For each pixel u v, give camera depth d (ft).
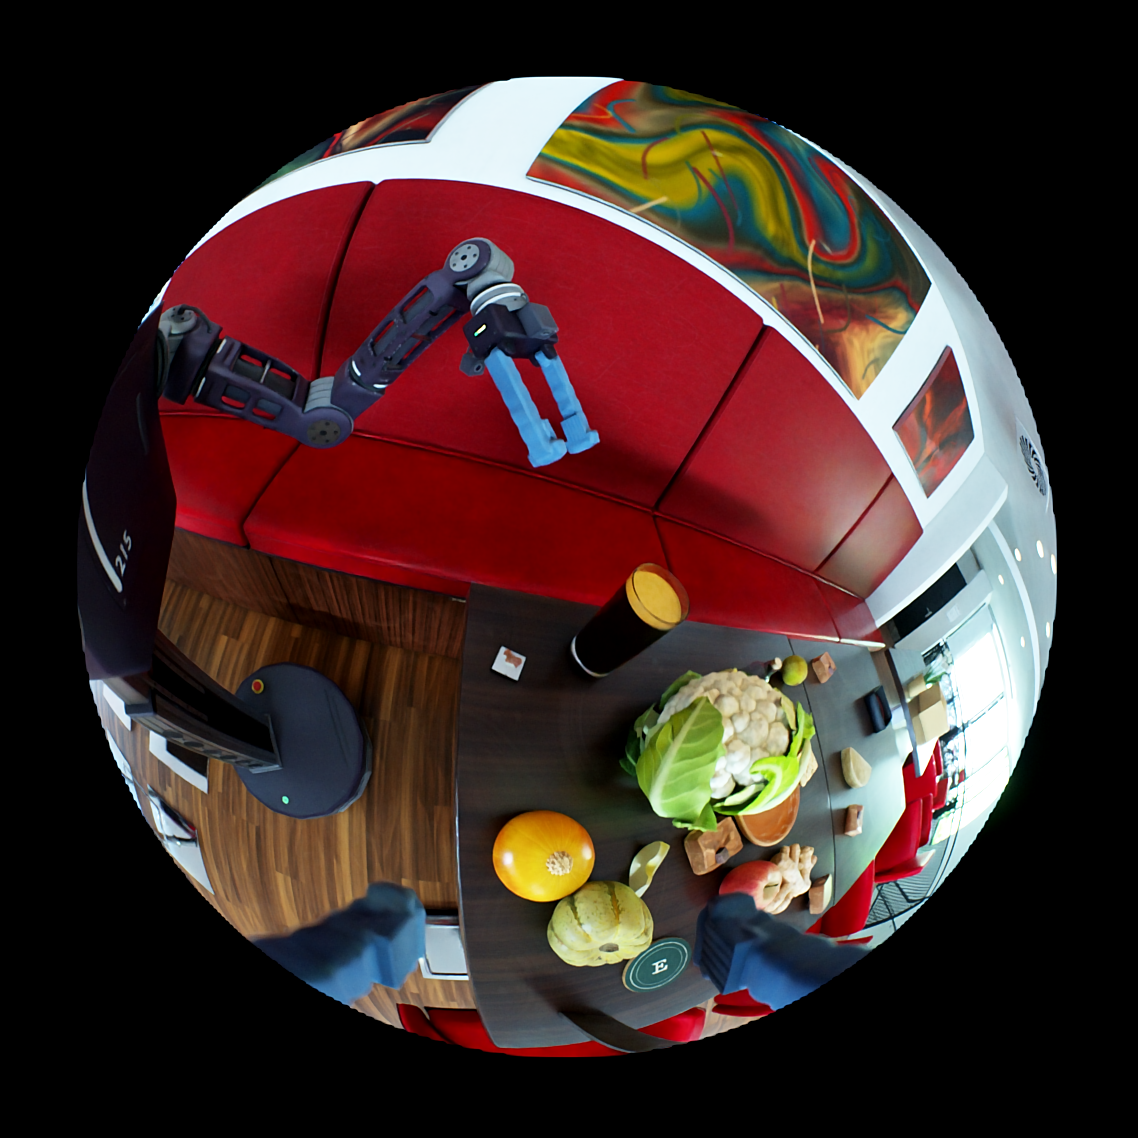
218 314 1.325
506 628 1.245
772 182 1.108
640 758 0.890
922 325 1.869
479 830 0.769
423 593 3.197
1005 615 5.204
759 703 0.854
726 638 1.732
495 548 2.896
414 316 0.974
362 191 1.109
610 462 3.771
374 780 3.026
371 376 1.103
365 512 2.544
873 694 2.015
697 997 0.362
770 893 0.666
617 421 3.409
